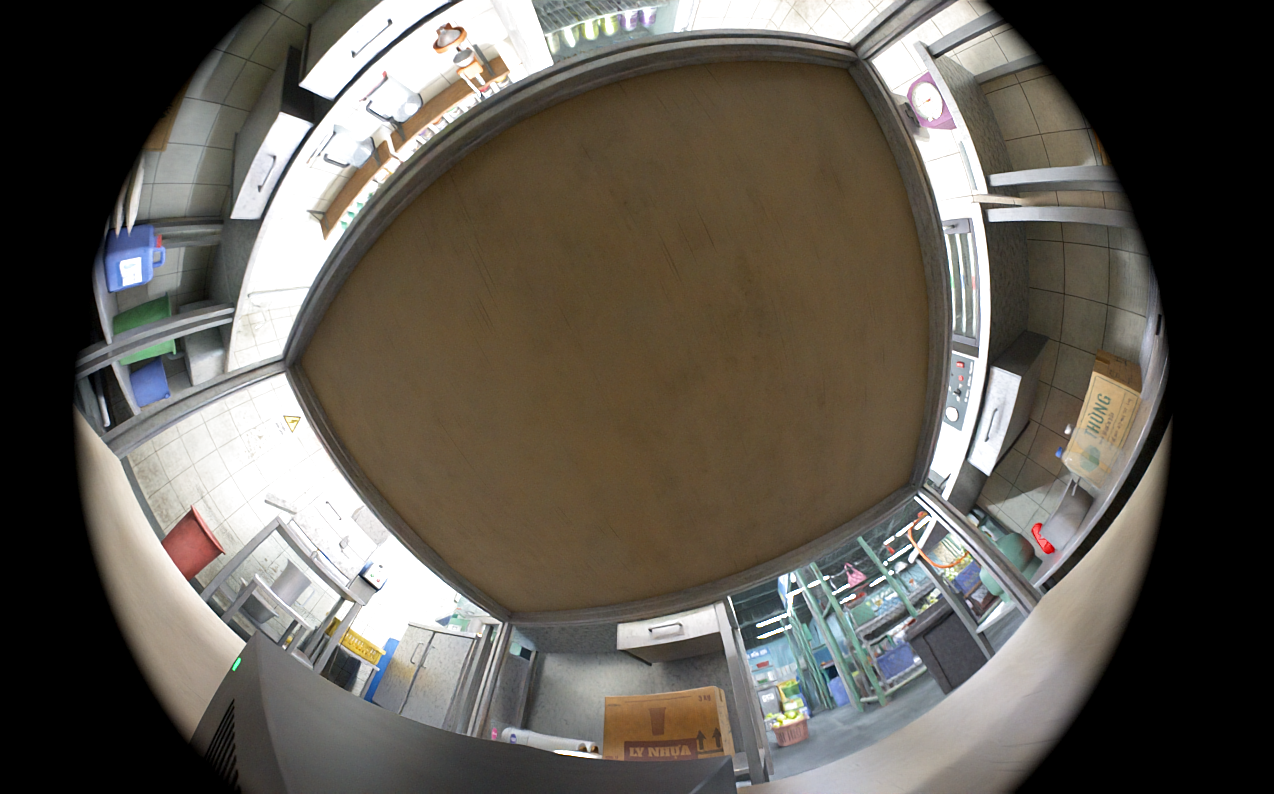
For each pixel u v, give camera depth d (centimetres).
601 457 47.0
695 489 50.1
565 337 38.4
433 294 34.8
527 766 6.3
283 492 75.2
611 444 45.9
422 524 59.0
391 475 51.8
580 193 29.3
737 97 20.2
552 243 32.5
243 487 47.3
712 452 46.4
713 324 37.2
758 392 41.5
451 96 49.2
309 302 28.9
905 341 35.5
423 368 40.2
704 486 49.8
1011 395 22.7
